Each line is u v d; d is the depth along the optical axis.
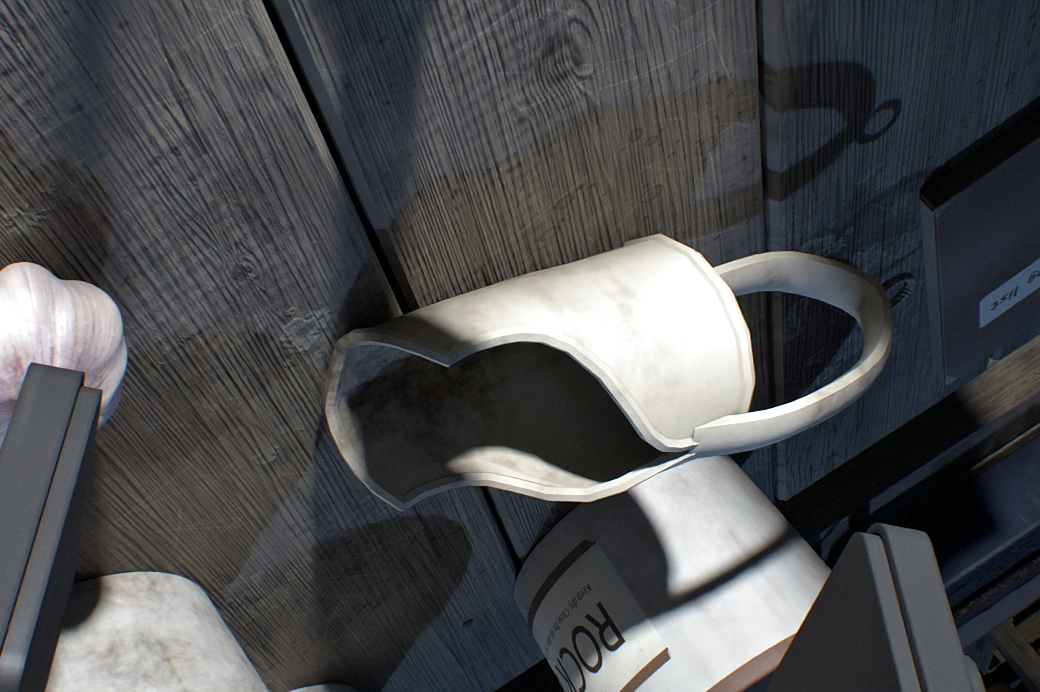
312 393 0.577
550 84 0.517
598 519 0.771
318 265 0.521
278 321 0.532
